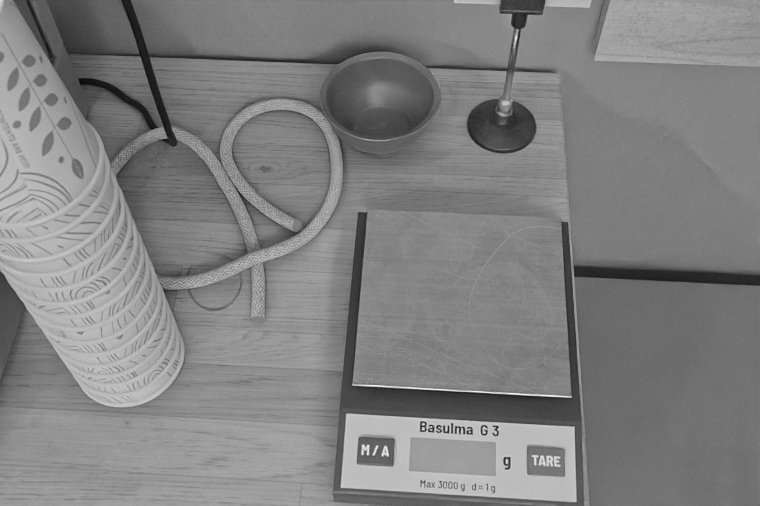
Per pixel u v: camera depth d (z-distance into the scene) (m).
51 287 0.493
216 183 0.740
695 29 0.746
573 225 1.030
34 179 0.424
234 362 0.648
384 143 0.714
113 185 0.493
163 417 0.625
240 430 0.619
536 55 0.810
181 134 0.741
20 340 0.661
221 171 0.733
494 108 0.768
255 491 0.595
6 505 0.592
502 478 0.568
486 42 0.800
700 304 1.031
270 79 0.804
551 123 0.771
